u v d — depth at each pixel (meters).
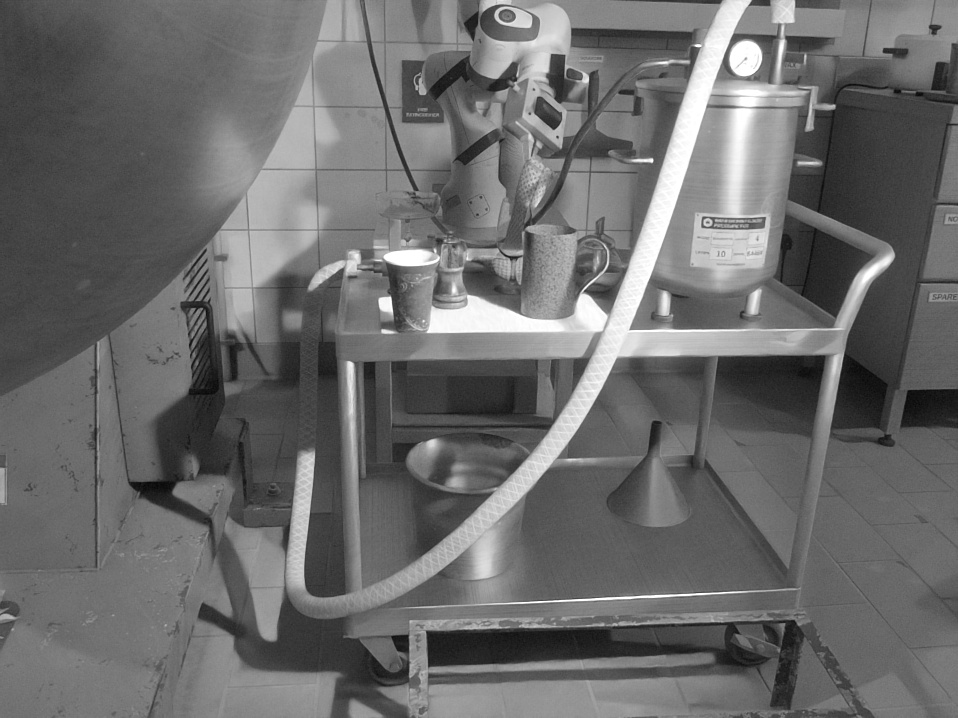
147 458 1.560
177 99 0.798
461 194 2.047
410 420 2.119
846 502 2.105
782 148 1.268
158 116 0.790
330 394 2.635
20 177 0.724
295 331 2.696
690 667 1.539
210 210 0.934
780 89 1.225
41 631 1.256
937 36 2.311
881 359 2.394
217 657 1.530
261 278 2.626
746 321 1.397
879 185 2.388
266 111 0.927
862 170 2.472
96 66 0.727
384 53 2.443
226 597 1.692
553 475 1.859
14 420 1.401
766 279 1.345
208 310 1.503
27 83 0.695
